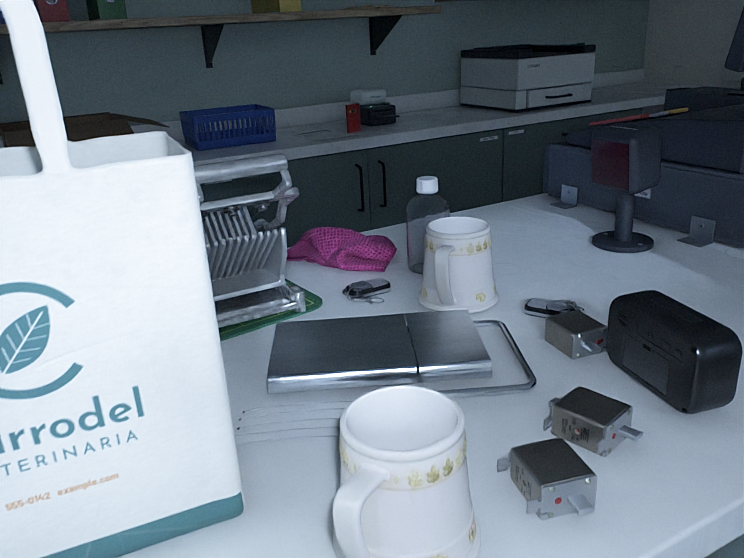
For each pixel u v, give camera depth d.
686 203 1.018
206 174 0.696
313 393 0.647
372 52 2.651
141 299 0.406
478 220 0.829
